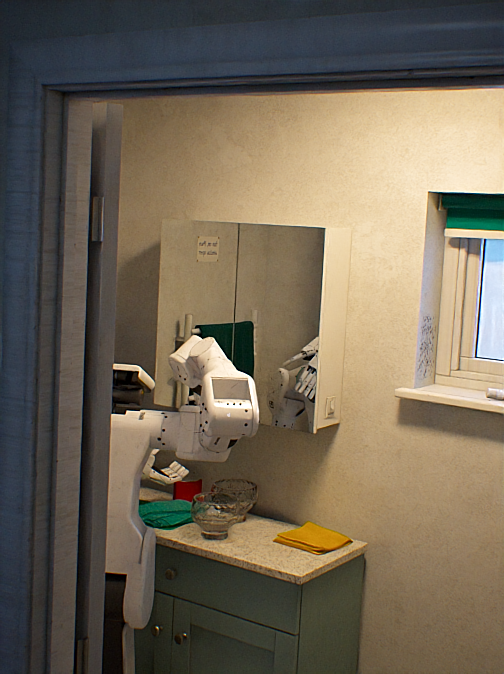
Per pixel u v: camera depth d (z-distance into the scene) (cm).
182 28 143.2
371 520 309.8
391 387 303.0
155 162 349.0
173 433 263.4
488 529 288.4
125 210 358.1
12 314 166.6
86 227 171.6
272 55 135.4
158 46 145.7
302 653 284.1
